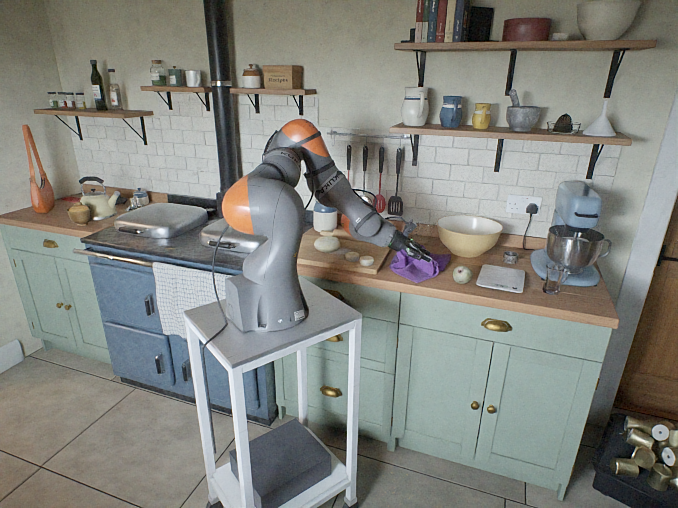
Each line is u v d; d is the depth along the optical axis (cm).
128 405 243.4
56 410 239.4
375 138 220.8
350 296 189.4
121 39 252.8
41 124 271.7
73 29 261.9
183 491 194.0
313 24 212.8
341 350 202.5
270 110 235.1
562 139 172.9
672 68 171.5
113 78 264.2
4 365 269.7
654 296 222.3
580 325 159.5
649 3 167.1
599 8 156.8
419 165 217.9
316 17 211.2
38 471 203.1
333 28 210.2
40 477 200.1
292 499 165.7
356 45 209.3
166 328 213.2
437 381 190.3
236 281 135.4
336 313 148.5
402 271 185.4
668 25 167.5
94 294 249.8
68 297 257.5
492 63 192.3
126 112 250.5
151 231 222.5
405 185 223.9
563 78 185.1
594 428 230.4
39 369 271.9
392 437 211.9
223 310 149.7
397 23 199.8
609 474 188.4
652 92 176.3
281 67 213.0
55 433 224.3
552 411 176.3
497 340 172.8
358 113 220.4
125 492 193.3
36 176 273.4
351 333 150.8
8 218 250.1
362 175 230.0
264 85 232.5
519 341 169.8
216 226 218.5
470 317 173.4
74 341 270.8
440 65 199.7
